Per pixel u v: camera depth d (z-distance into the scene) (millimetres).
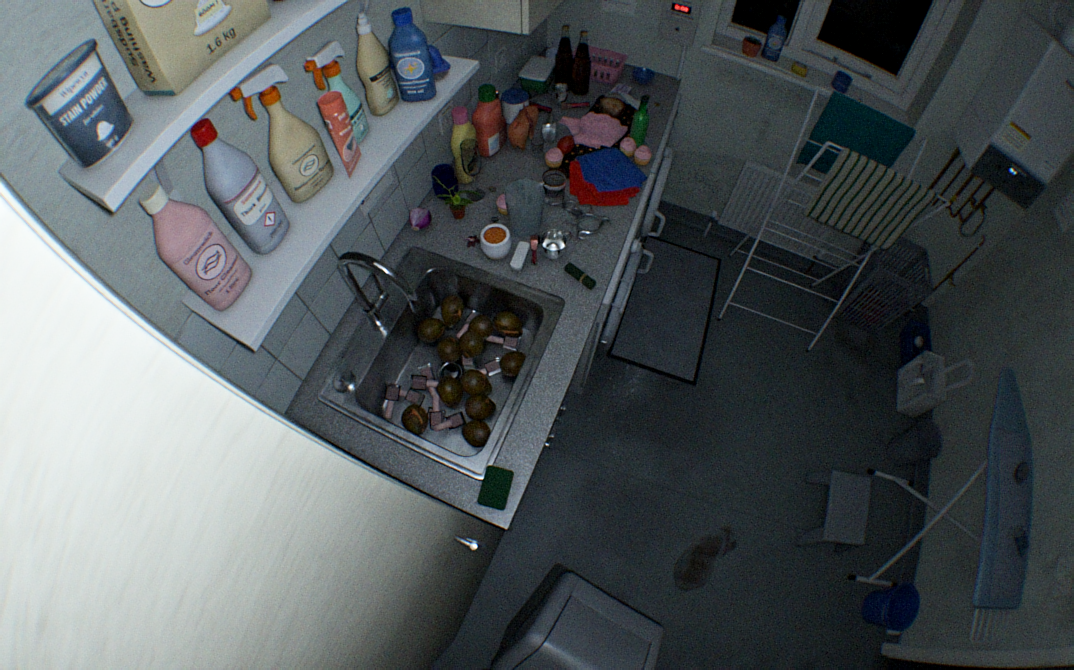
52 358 75
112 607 95
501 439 1054
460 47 1282
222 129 640
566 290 1268
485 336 1314
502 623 1542
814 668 1327
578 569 1659
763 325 2223
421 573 569
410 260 1320
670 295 2308
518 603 1587
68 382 82
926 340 2041
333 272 1122
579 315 1228
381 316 1196
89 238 452
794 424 1945
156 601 120
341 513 282
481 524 973
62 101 266
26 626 51
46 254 69
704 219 2489
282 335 992
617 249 1339
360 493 305
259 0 458
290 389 1078
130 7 285
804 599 1513
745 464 1862
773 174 1958
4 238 55
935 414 1776
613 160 1485
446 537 651
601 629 950
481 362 1342
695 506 1778
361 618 379
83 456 88
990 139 1033
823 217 1456
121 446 104
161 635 120
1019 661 520
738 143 1981
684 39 1597
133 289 560
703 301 2289
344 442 1046
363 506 316
